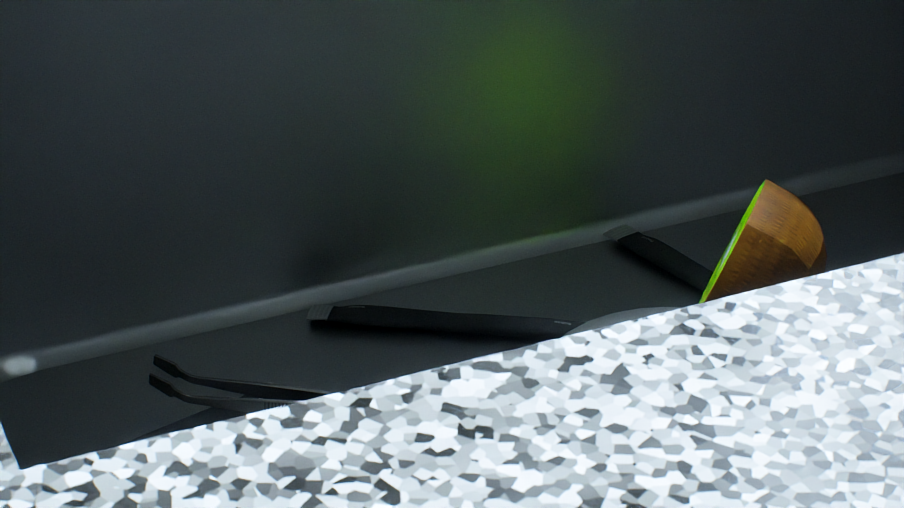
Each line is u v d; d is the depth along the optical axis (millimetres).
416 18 721
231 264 733
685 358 353
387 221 751
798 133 811
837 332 360
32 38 668
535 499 319
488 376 349
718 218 801
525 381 348
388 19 717
